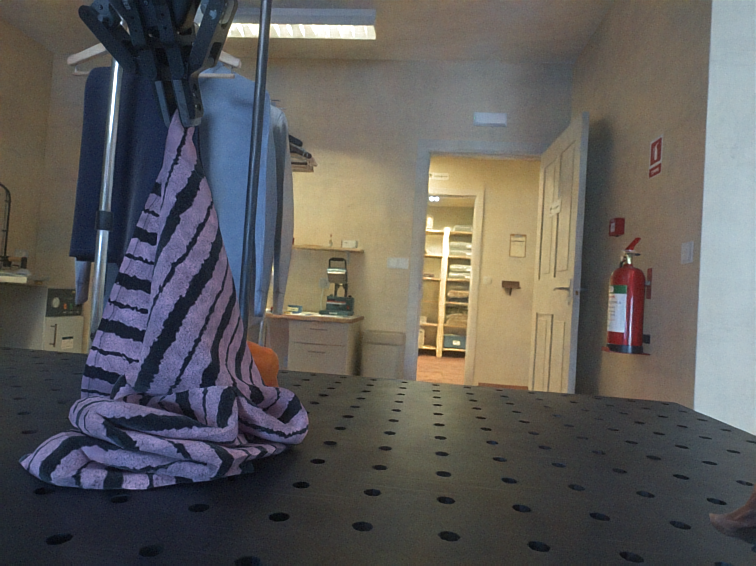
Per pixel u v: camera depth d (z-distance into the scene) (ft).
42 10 11.415
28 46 12.692
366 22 10.373
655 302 7.163
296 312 11.165
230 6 1.252
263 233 4.099
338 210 12.668
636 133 8.212
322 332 10.451
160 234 1.289
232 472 1.144
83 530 0.864
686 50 6.724
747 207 6.032
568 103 12.244
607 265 9.149
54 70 13.528
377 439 1.536
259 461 1.270
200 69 1.322
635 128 8.266
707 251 6.055
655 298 7.171
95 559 0.777
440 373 20.391
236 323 1.431
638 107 8.197
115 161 3.482
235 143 4.327
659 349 6.955
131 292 1.451
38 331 11.675
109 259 3.796
